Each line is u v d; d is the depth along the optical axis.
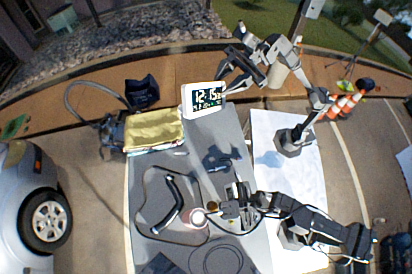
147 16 2.803
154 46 2.037
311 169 0.754
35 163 0.812
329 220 0.265
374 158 1.418
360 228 0.238
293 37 1.177
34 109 1.667
